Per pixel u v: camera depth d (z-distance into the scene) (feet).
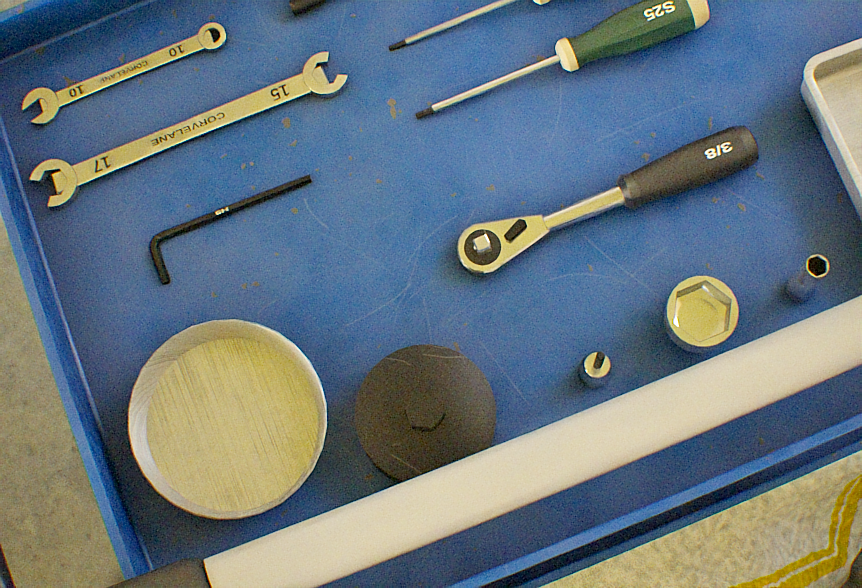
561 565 4.128
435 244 3.208
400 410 3.016
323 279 3.197
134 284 3.205
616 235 3.203
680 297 3.125
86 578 5.693
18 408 5.853
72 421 2.969
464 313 3.173
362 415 3.020
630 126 3.259
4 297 5.959
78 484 5.779
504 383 3.137
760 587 5.058
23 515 5.754
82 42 3.338
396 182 3.242
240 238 3.222
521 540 3.061
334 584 3.050
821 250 3.185
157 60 3.307
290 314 3.181
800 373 2.832
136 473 3.111
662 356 3.141
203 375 3.116
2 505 5.765
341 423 3.126
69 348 3.158
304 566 2.767
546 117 3.268
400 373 3.033
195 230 3.229
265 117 3.284
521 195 3.228
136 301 3.196
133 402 3.042
